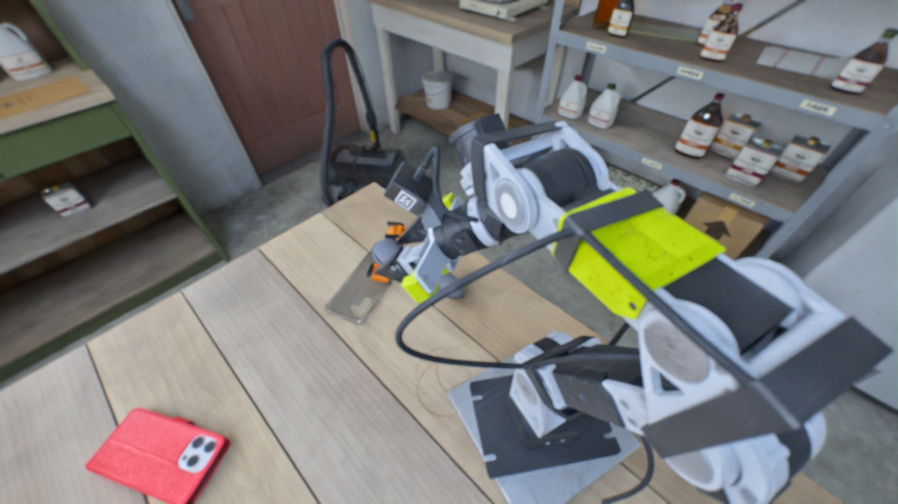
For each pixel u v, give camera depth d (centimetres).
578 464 47.3
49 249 136.7
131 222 190.7
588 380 30.2
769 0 139.2
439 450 50.2
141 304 173.9
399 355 59.7
